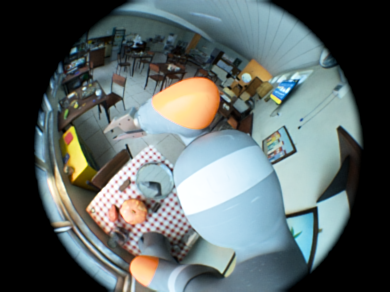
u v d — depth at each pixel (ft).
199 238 2.112
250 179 0.226
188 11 2.780
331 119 0.650
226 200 0.218
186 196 0.293
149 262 0.493
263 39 3.143
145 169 2.247
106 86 5.022
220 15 2.473
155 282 0.253
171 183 2.387
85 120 3.269
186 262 1.457
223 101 6.623
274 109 3.988
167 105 0.565
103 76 5.182
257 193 0.207
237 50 12.620
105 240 0.856
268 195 0.208
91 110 3.701
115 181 1.715
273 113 3.849
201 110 0.571
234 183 0.229
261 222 0.183
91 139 3.286
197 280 0.230
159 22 7.500
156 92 7.476
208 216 0.225
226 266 0.842
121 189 1.704
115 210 1.352
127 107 5.382
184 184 0.303
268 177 0.232
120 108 5.059
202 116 0.606
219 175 0.249
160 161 2.553
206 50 17.729
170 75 7.348
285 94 2.863
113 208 1.345
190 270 0.357
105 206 1.306
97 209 1.143
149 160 2.411
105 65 5.918
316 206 0.497
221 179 0.243
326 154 0.692
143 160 2.327
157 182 2.251
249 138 0.325
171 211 2.061
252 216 0.188
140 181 2.049
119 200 1.574
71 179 0.992
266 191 0.211
